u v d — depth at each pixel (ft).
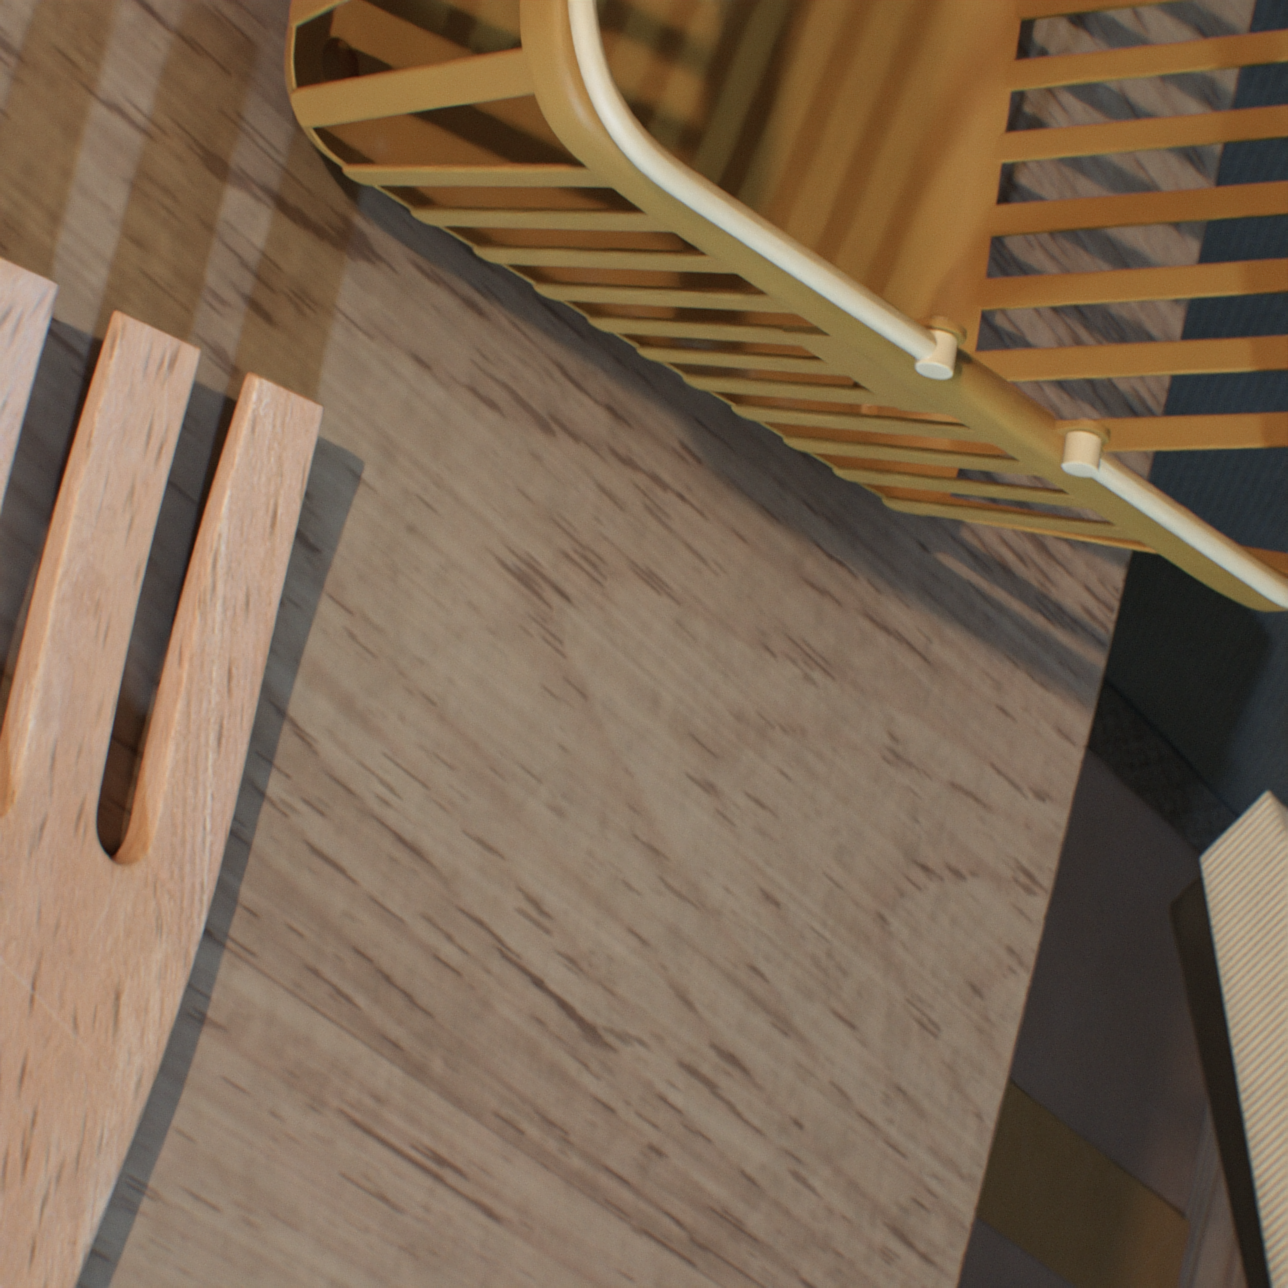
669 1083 1.467
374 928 1.336
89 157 1.237
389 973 1.342
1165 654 5.135
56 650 1.188
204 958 1.269
